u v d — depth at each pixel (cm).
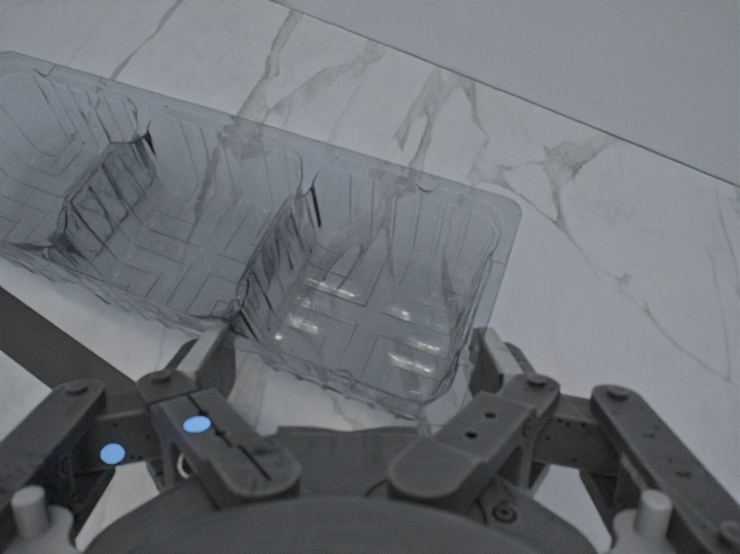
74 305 21.9
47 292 22.2
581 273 22.7
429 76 28.9
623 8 21.7
